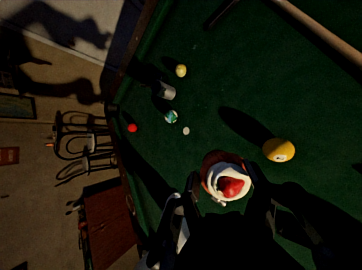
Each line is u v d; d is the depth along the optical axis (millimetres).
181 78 452
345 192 209
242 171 137
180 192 475
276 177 272
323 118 223
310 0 229
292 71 249
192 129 426
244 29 306
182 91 451
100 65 1604
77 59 1445
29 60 1219
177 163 481
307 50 234
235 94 325
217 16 341
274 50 267
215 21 347
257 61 289
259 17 284
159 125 550
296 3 242
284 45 256
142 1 1235
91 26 1243
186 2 425
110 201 1889
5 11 957
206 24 376
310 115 234
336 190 216
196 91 409
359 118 197
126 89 741
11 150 1655
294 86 248
